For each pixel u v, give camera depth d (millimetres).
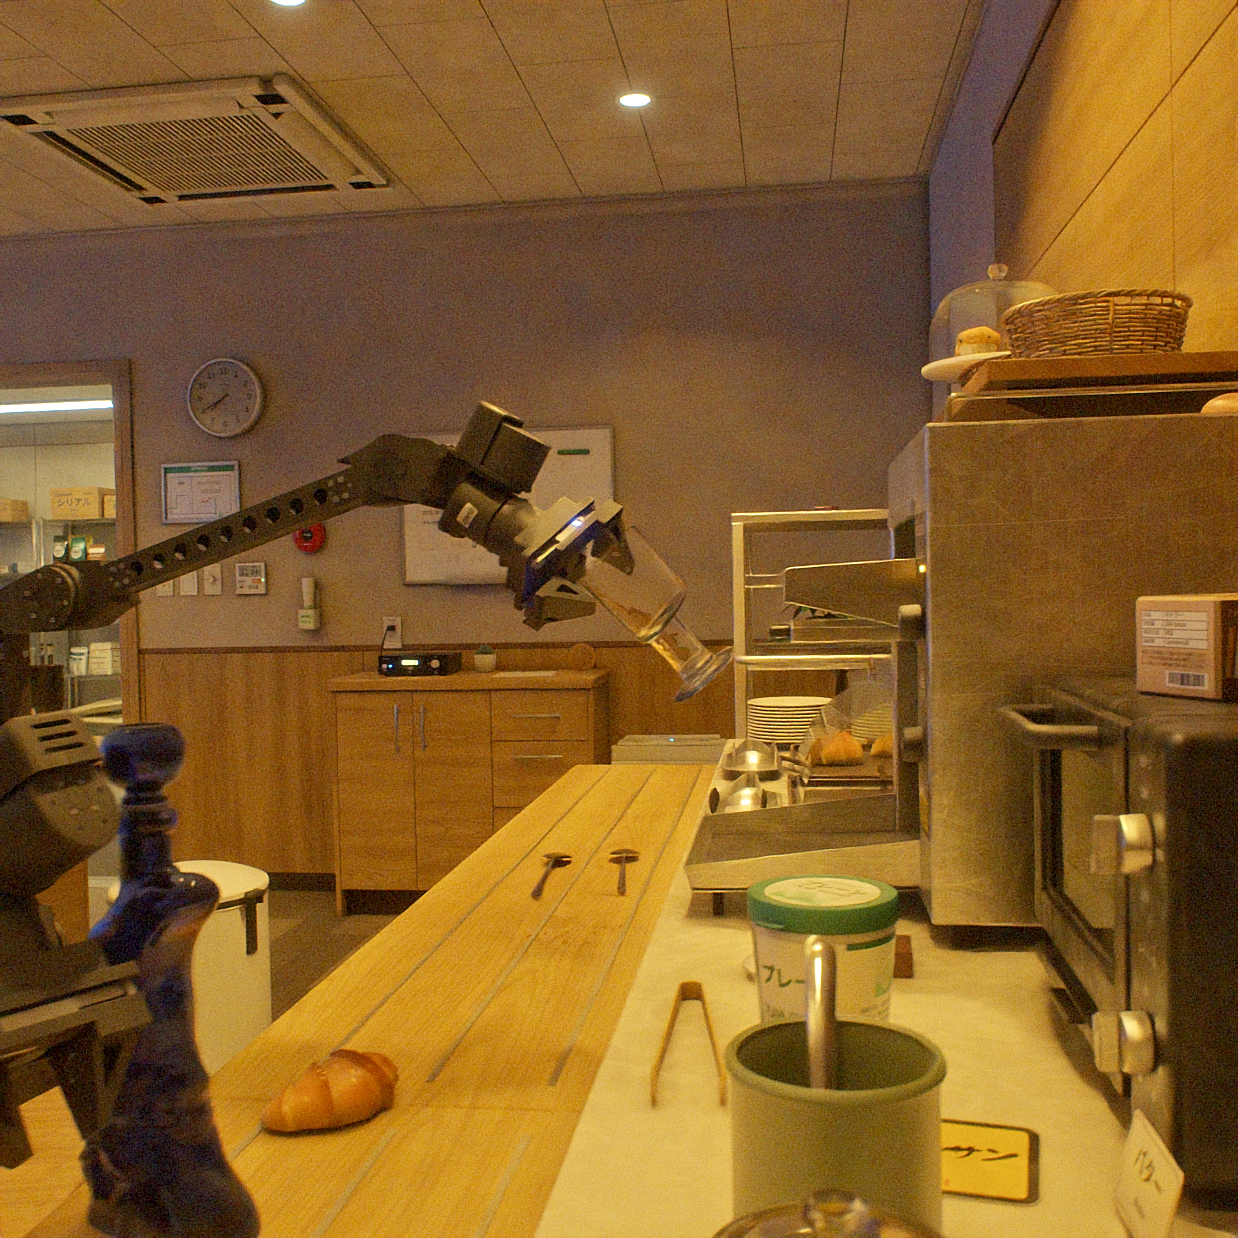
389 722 4377
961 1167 637
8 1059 592
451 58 3368
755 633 4575
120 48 3256
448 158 4150
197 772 4882
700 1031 844
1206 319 1551
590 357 4629
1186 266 1624
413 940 1259
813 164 4288
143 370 4866
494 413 1118
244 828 4862
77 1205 720
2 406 9074
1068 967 885
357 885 4409
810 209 4506
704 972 973
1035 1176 626
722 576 4585
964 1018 858
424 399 4718
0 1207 1083
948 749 1004
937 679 1004
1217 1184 576
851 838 1312
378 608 4765
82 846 609
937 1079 507
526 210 4646
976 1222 584
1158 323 1418
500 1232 681
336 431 4768
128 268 4863
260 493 4815
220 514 4835
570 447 4635
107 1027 613
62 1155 1184
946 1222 585
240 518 1204
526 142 4018
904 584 1085
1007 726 783
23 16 3061
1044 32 2448
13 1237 1032
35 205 4538
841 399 4510
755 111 3795
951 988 921
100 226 4815
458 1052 950
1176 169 1656
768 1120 504
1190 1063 575
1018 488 991
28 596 1245
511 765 4323
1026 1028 836
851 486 4514
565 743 4295
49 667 3541
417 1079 899
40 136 3810
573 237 4625
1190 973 574
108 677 10113
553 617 1103
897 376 4481
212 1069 2293
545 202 4627
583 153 4131
